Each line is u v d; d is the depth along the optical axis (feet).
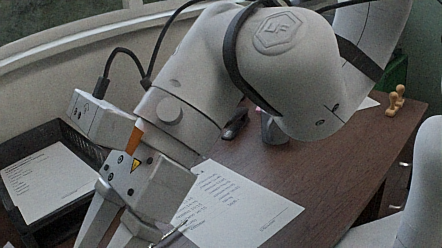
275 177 2.481
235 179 2.495
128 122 0.712
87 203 2.300
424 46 5.708
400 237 1.460
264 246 1.863
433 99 5.970
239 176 2.526
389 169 2.457
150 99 0.878
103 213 0.954
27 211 1.874
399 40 5.448
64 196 2.033
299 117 0.864
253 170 2.590
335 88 0.816
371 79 0.999
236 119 3.076
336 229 1.920
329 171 2.484
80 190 2.093
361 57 0.901
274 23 0.741
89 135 0.695
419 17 5.537
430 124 1.232
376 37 0.993
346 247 1.944
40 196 2.032
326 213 2.064
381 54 0.999
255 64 0.753
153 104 0.864
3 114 2.465
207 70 0.872
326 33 0.703
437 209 1.227
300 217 2.059
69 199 2.002
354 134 2.965
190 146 0.866
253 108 3.669
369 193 2.188
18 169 2.370
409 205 1.384
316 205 2.147
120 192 0.848
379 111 3.364
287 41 0.702
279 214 2.101
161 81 0.892
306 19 0.720
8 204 1.933
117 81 3.317
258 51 0.744
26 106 2.636
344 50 0.850
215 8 0.930
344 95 0.917
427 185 1.228
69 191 2.084
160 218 0.846
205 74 0.870
